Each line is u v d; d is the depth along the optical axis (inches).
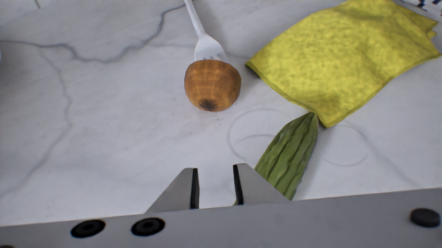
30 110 16.37
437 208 3.58
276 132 14.28
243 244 3.29
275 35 18.12
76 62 18.25
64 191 13.48
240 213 3.78
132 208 12.77
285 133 12.47
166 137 14.65
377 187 12.39
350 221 3.49
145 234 3.54
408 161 12.91
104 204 12.97
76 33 19.84
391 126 13.94
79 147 14.74
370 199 3.84
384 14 16.49
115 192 13.24
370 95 14.70
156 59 17.81
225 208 3.89
